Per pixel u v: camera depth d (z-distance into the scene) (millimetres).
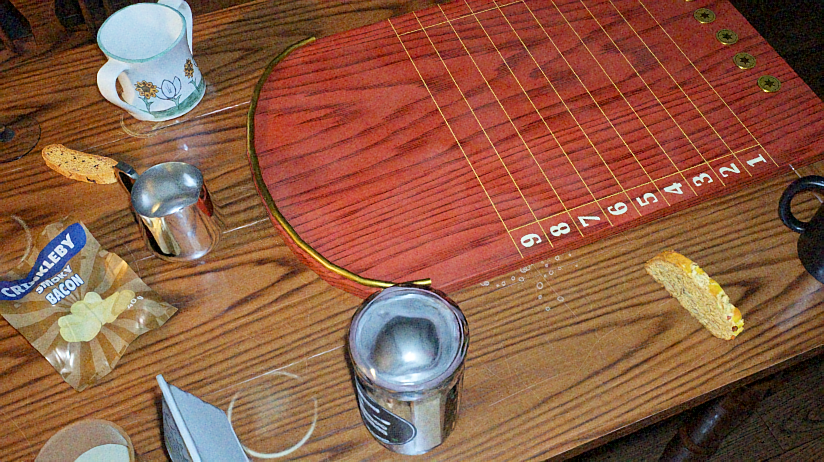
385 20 940
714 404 1039
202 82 897
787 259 775
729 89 873
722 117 851
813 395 1477
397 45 916
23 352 728
